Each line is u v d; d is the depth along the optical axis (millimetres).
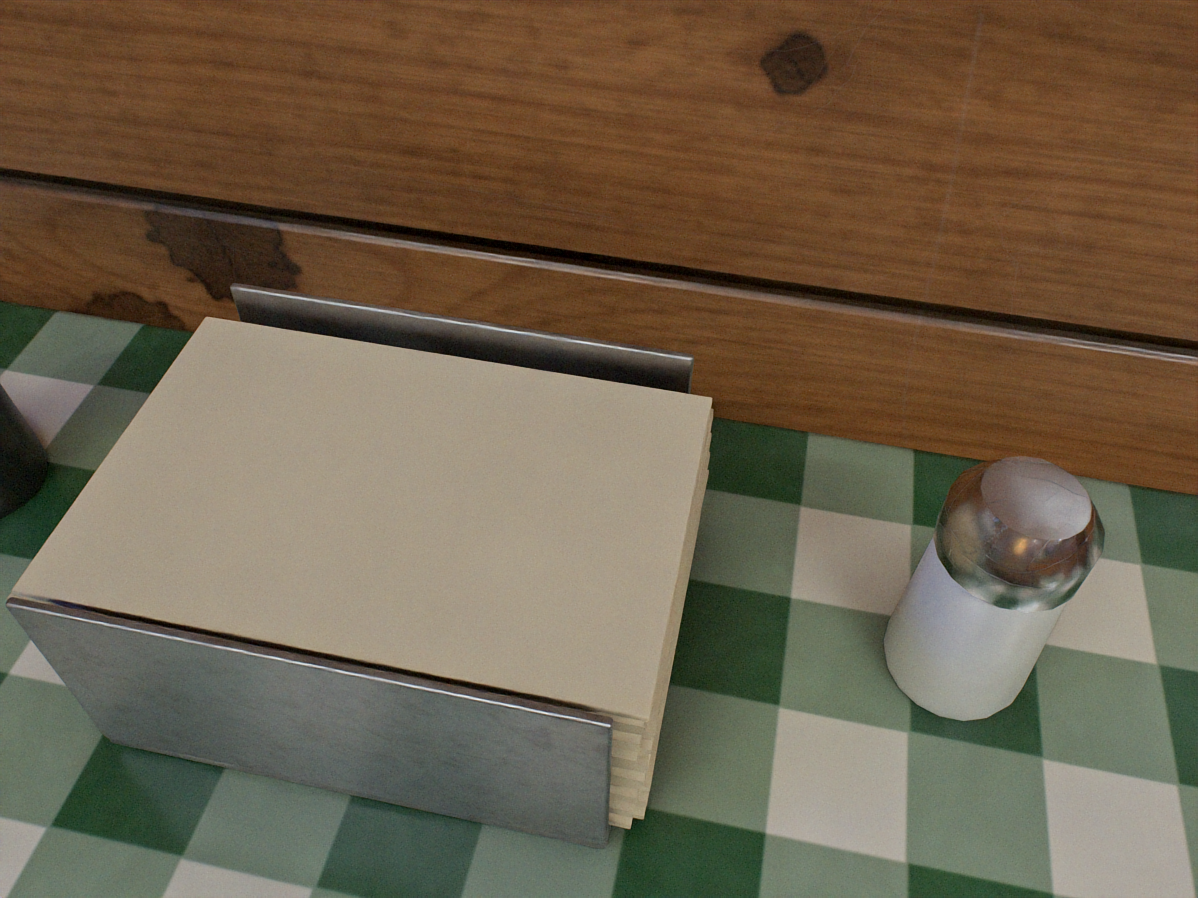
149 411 304
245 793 295
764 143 325
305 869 281
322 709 255
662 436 301
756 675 323
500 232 373
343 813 292
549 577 267
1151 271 331
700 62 310
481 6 311
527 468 292
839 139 319
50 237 423
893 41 294
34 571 265
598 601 263
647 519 280
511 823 285
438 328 323
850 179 329
